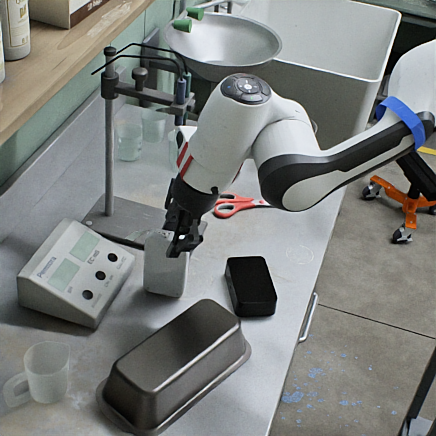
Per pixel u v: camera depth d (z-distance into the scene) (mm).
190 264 1376
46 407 1099
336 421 2171
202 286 1333
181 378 1092
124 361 1092
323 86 2086
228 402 1138
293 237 1468
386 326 2497
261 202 1530
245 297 1271
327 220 1522
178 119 1245
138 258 1375
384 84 3549
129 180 1563
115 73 1265
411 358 2395
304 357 2353
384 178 3197
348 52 2574
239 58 1931
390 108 1006
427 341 2461
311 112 2153
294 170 991
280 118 1048
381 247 2825
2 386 1120
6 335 1199
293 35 2602
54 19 1175
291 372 2300
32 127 1407
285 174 994
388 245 2839
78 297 1216
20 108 978
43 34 1155
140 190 1540
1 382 1126
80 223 1324
